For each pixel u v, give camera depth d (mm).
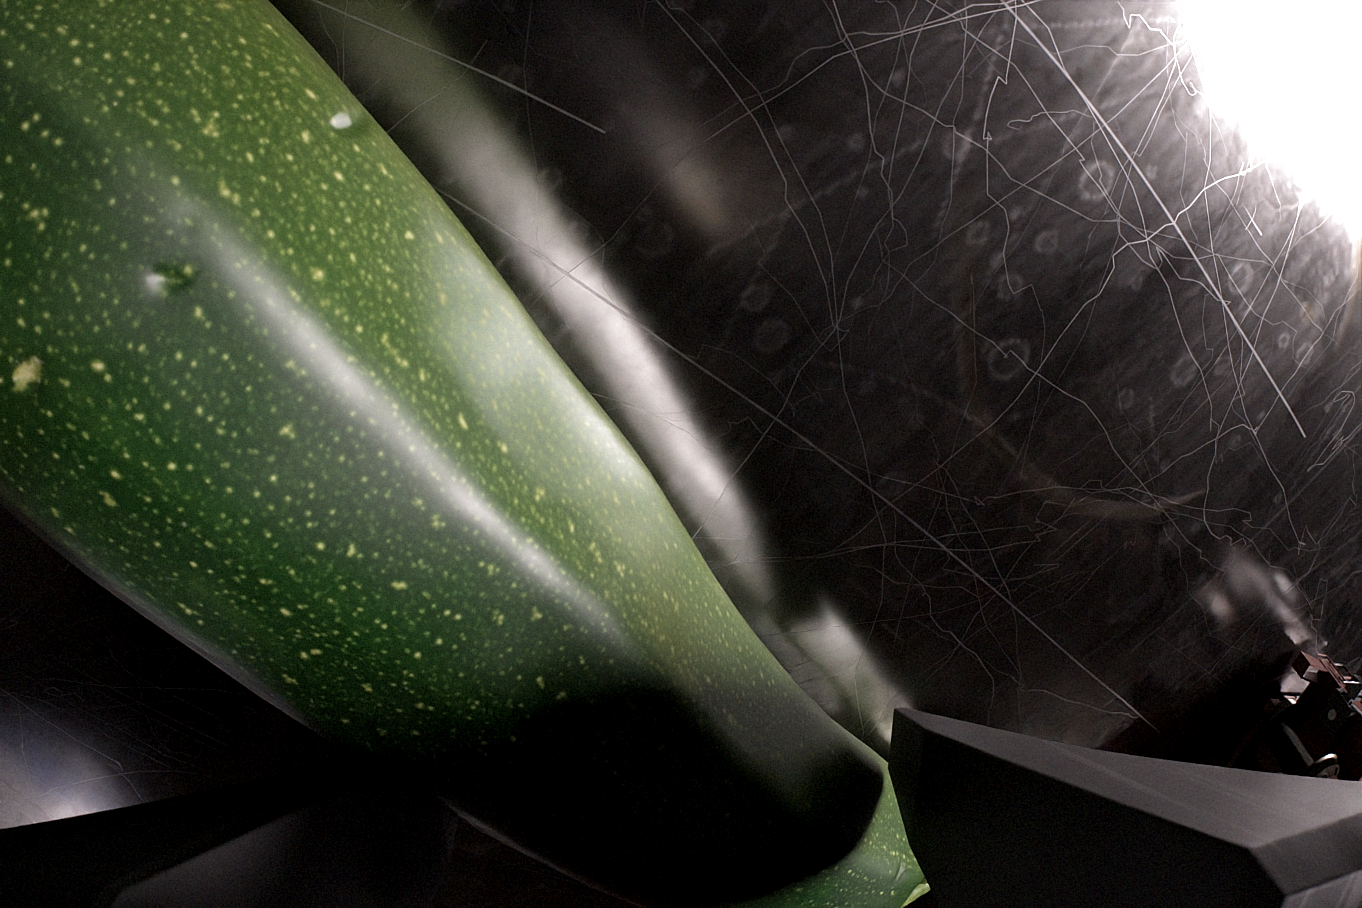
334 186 65
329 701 76
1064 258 109
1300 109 98
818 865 109
